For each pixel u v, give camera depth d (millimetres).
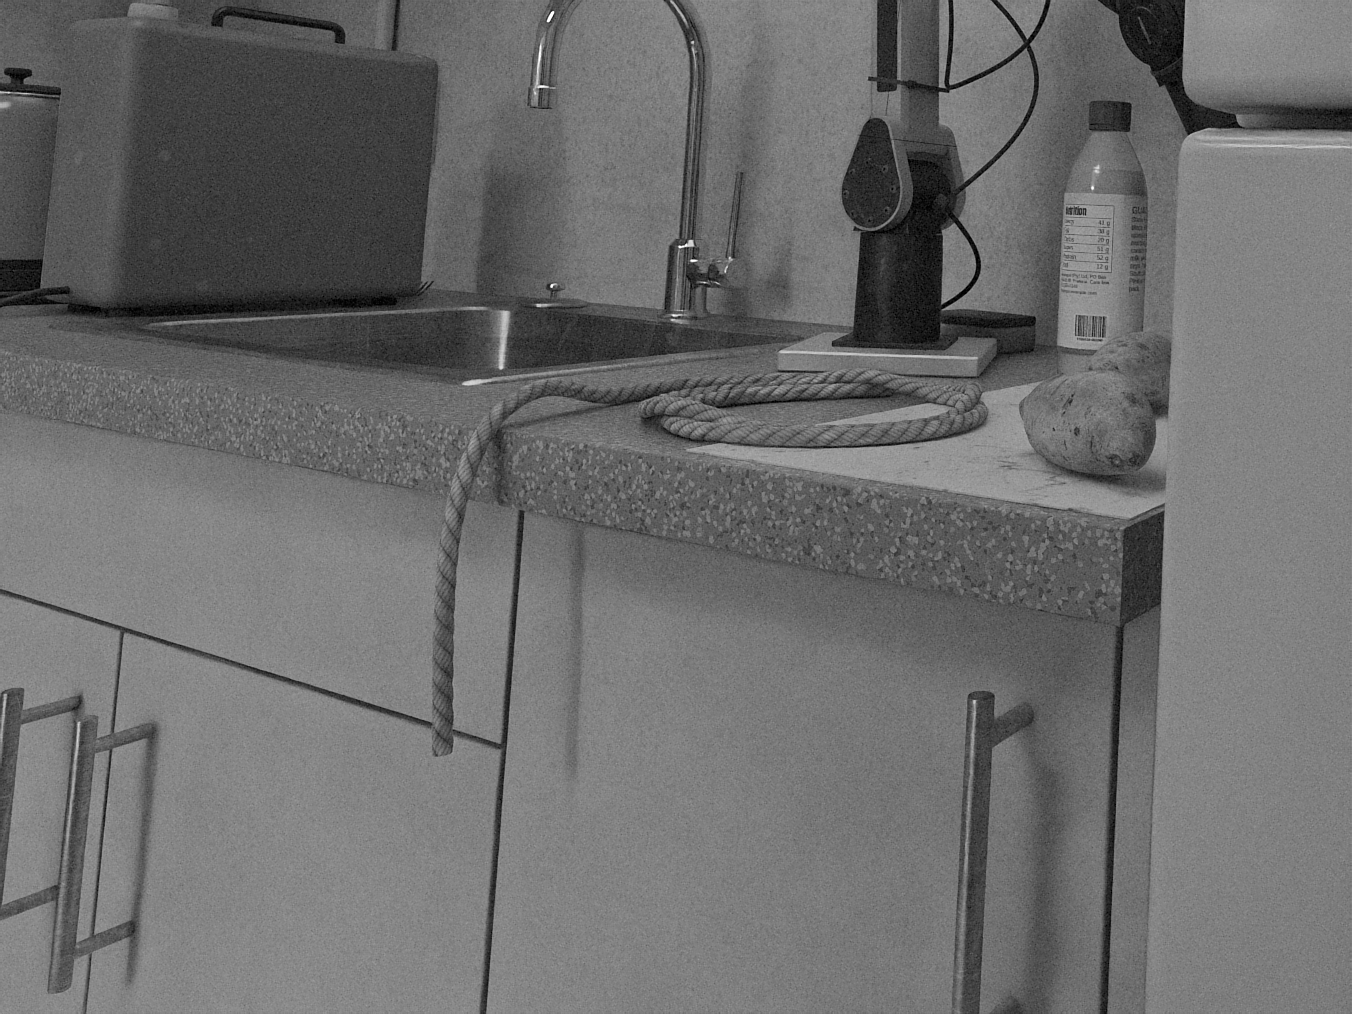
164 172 1173
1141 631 564
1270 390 493
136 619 880
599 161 1517
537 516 727
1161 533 561
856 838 618
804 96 1394
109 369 850
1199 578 498
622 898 677
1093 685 572
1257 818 481
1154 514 555
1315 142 495
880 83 1045
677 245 1330
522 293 1553
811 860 628
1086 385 619
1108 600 528
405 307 1329
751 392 808
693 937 655
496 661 731
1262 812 480
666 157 1472
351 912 764
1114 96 1232
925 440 702
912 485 590
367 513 788
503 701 726
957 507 563
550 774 706
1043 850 575
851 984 612
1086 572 534
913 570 570
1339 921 465
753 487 612
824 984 619
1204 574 498
